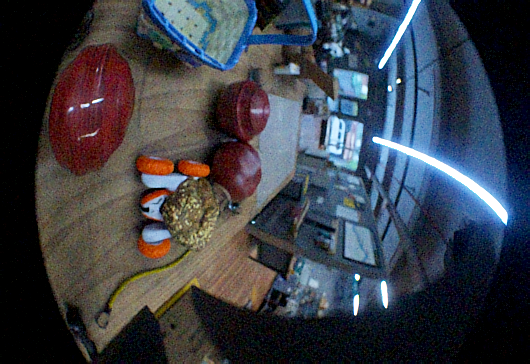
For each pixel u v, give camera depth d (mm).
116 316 108
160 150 209
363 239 2145
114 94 60
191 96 239
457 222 992
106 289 104
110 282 116
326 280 5966
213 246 405
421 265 1370
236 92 250
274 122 606
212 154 336
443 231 1389
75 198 64
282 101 631
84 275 62
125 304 139
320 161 4098
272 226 2372
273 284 5185
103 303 87
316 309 4731
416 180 2920
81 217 75
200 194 232
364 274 1637
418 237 2314
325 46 5533
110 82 50
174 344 759
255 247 2929
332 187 4083
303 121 4321
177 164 251
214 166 289
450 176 1362
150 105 168
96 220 104
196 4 137
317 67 467
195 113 261
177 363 607
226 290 2150
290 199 3229
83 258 69
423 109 2442
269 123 567
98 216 108
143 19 59
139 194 183
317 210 2922
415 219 2357
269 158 639
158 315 908
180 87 210
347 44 6318
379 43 5231
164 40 97
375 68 6033
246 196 322
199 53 129
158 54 143
